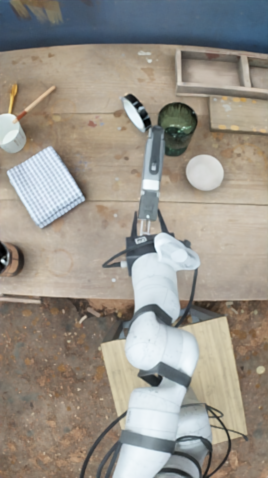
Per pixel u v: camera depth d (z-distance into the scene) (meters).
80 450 1.661
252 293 0.947
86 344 1.746
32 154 0.996
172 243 0.589
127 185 0.985
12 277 0.948
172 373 0.462
